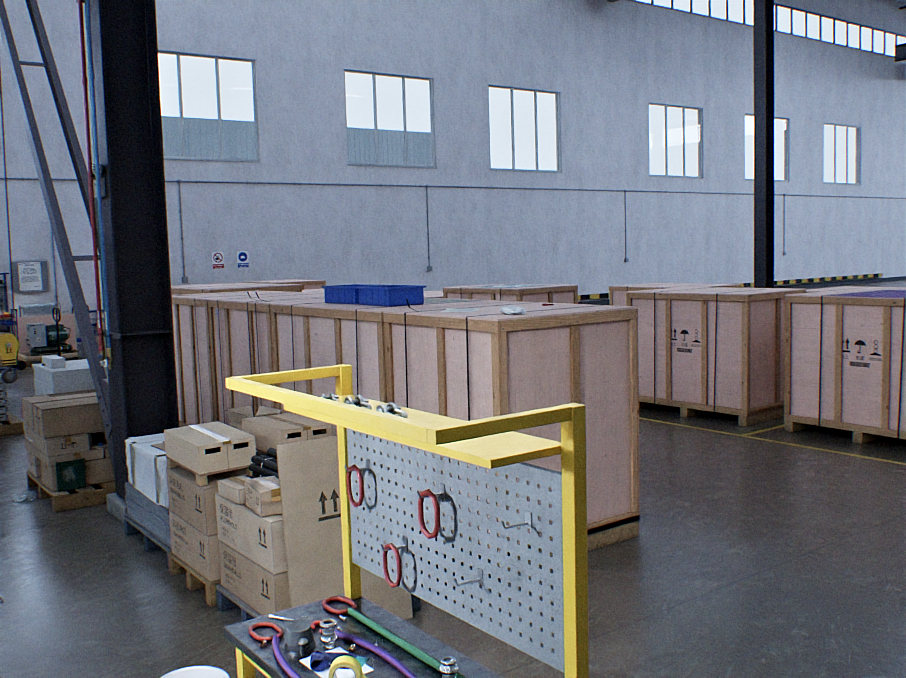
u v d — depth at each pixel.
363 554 2.725
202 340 8.385
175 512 4.997
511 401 4.890
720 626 4.191
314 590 4.106
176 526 4.995
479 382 4.977
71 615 4.541
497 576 2.189
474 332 4.976
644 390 9.721
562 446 1.944
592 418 5.269
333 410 2.029
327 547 4.153
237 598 4.394
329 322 6.331
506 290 11.388
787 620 4.228
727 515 5.906
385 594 4.328
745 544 5.324
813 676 3.669
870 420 7.782
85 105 5.995
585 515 1.951
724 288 9.824
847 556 5.056
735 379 8.821
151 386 6.333
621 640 4.079
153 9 6.010
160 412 6.383
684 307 9.220
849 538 5.361
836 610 4.320
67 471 6.560
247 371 7.584
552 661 2.047
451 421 2.261
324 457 4.157
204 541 4.656
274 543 4.021
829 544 5.268
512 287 11.621
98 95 5.955
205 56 19.736
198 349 8.491
